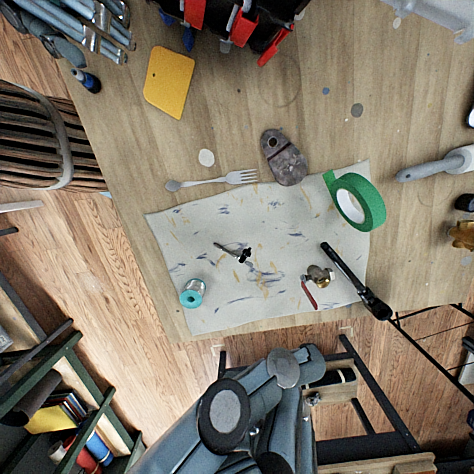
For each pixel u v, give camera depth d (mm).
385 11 299
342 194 371
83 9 173
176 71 316
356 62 321
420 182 395
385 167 383
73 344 1503
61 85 1000
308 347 104
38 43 938
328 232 427
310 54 315
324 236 430
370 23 304
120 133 347
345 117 349
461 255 461
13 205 1046
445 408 2140
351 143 365
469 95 343
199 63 315
